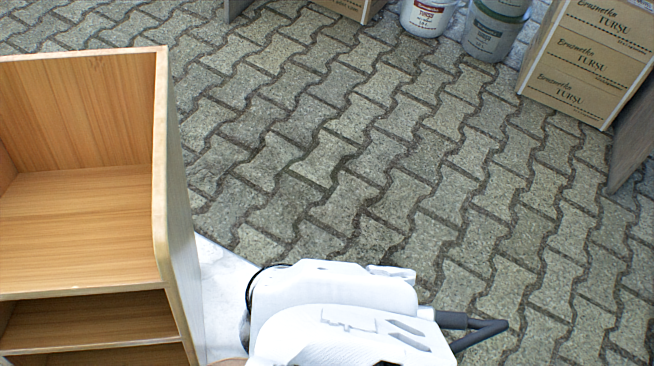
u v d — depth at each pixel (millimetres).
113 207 310
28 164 346
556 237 1613
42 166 351
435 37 2179
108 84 306
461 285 1463
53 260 255
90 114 322
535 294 1474
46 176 348
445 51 2124
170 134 281
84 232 282
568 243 1605
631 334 1428
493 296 1454
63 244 269
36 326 306
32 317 313
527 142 1862
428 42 2145
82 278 242
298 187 1598
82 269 249
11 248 262
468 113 1913
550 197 1714
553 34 1779
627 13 1599
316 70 1943
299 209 1549
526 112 1963
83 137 337
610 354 1381
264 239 1471
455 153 1778
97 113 323
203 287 515
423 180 1684
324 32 2092
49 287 234
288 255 1451
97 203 314
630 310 1479
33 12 1951
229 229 1476
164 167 245
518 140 1861
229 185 1567
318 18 2142
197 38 1968
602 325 1436
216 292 514
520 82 1984
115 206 311
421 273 1471
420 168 1712
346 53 2029
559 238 1613
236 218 1500
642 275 1565
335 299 196
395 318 185
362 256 1480
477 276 1491
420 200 1633
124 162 366
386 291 195
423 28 2118
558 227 1642
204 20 2042
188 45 1934
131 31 1946
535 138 1884
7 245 265
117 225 290
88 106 316
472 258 1524
